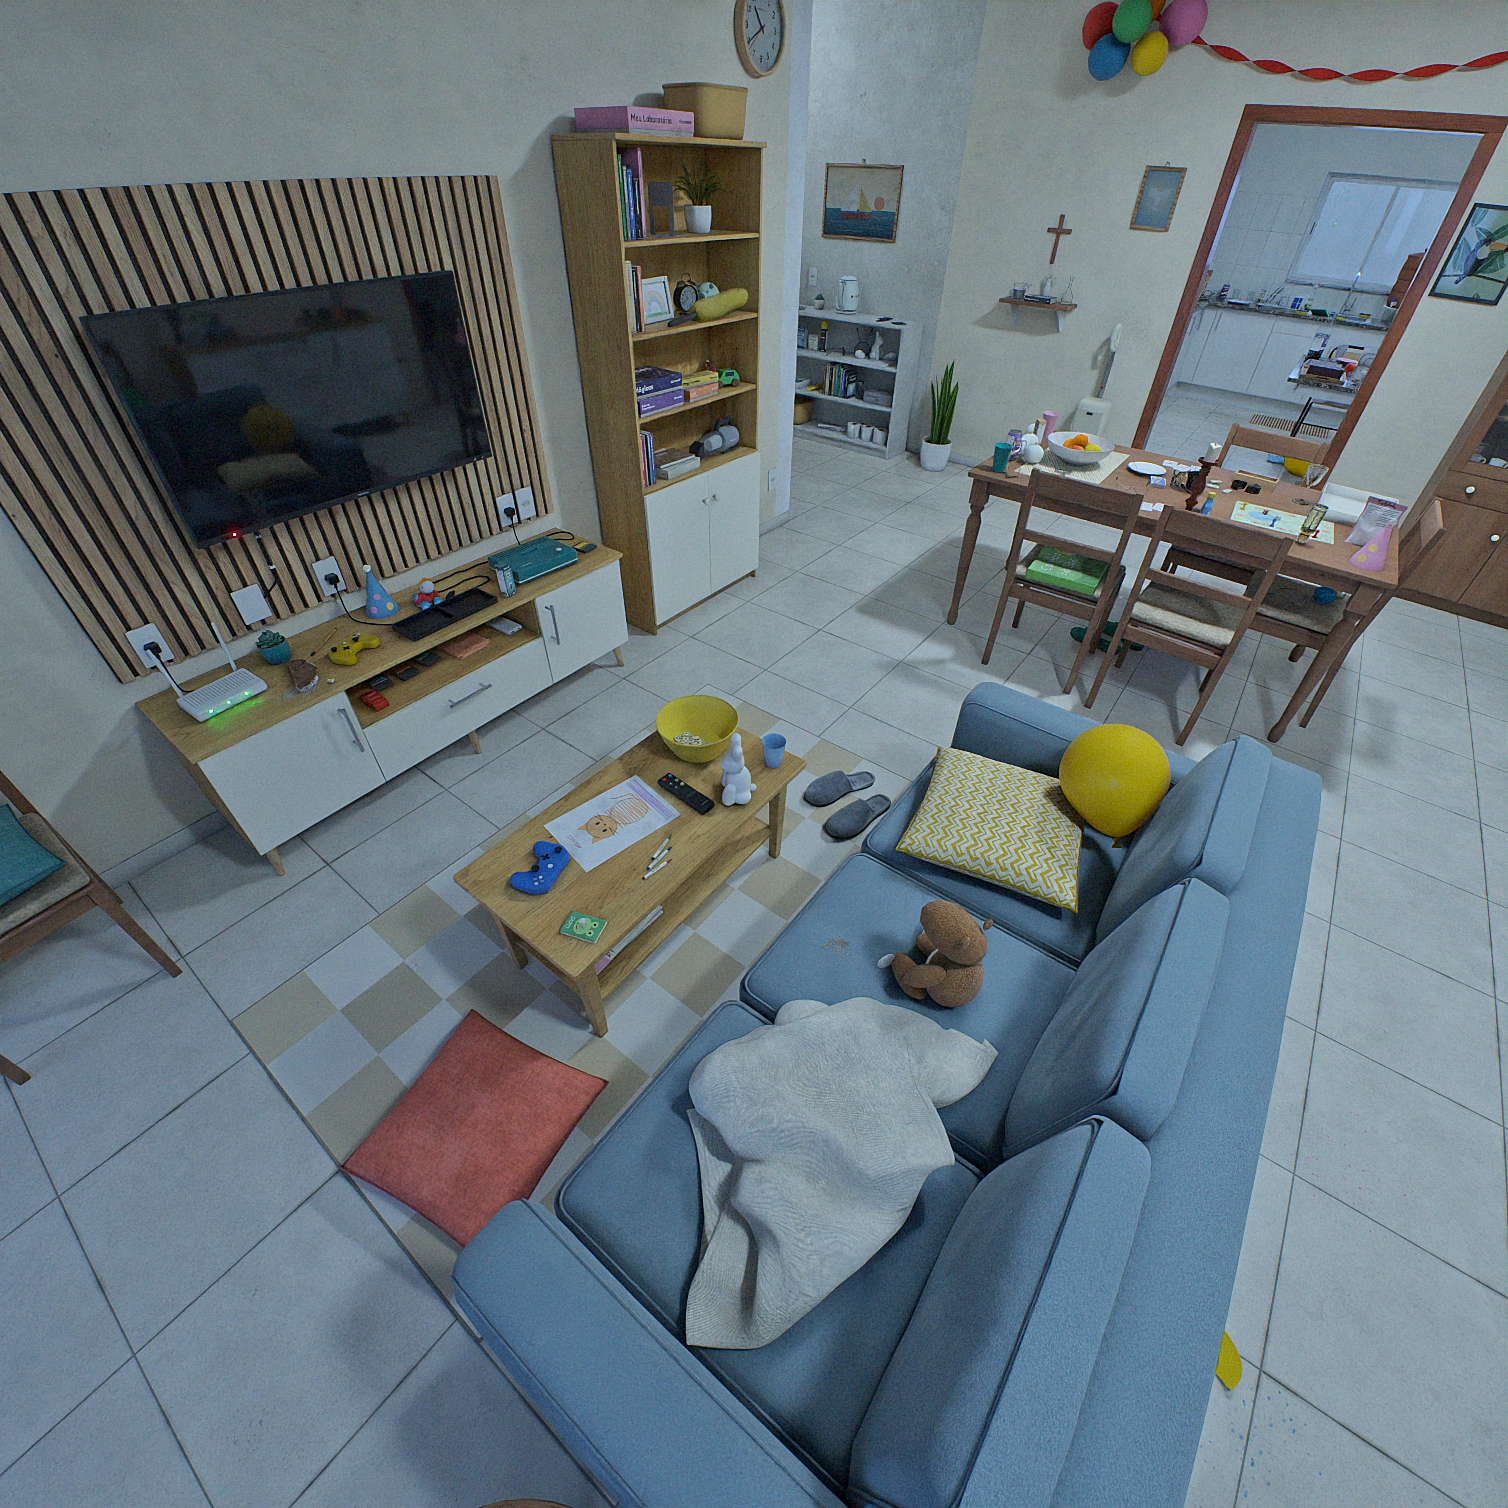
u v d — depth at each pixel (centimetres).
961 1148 123.6
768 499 411.2
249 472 183.3
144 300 160.0
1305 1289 139.6
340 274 190.7
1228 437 321.1
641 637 329.3
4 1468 113.0
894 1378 87.1
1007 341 465.9
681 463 303.3
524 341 244.1
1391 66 300.9
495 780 252.7
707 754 195.1
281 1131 159.7
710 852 175.3
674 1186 115.8
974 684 305.8
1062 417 470.3
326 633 224.8
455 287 205.9
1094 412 438.0
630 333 246.6
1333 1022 186.2
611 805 186.6
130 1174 151.0
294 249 179.6
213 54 152.4
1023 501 291.9
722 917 208.9
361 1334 131.5
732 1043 129.9
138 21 140.5
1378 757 273.9
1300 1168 157.8
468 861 222.9
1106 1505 64.2
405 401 208.5
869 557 400.9
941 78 408.7
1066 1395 67.8
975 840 163.2
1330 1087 172.5
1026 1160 94.3
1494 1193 153.0
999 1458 63.7
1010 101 395.1
